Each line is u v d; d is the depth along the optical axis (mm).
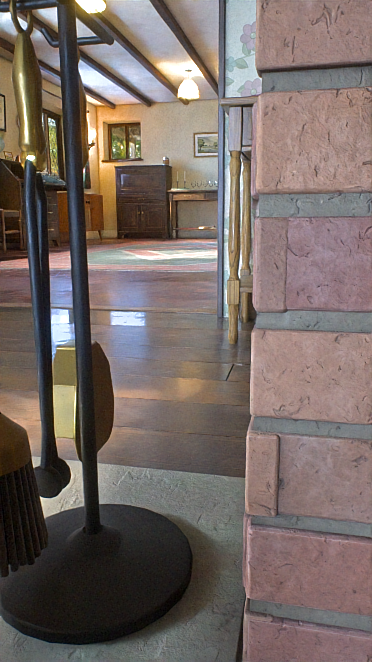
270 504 372
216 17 5047
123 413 996
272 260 338
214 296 2443
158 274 3394
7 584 503
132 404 1044
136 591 489
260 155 326
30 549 425
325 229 327
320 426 357
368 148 311
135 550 537
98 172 9257
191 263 4114
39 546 436
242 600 502
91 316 1975
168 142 8889
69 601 476
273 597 388
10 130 6454
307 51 304
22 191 5842
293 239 333
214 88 7580
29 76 448
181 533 587
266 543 379
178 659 436
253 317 1900
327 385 346
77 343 493
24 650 446
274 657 399
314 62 304
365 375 339
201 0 4646
